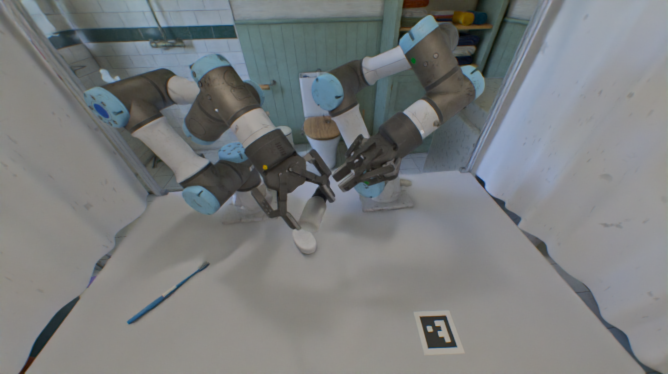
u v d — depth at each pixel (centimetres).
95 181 62.2
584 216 52.8
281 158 35.8
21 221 46.6
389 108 219.0
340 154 259.2
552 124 58.8
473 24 189.9
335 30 204.5
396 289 55.1
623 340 120.0
